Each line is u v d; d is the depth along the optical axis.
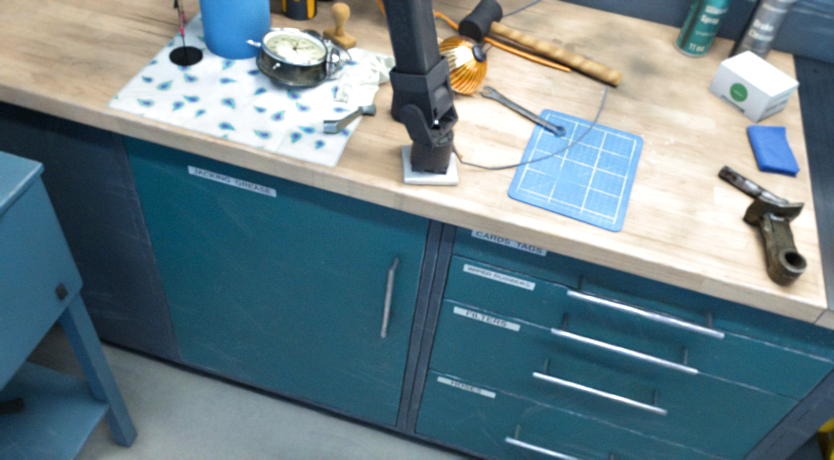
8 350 1.126
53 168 1.337
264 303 1.458
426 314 1.343
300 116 1.159
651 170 1.149
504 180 1.102
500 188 1.089
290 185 1.184
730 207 1.107
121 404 1.588
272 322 1.501
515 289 1.208
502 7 1.445
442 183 1.078
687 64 1.366
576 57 1.298
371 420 1.683
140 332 1.700
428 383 1.497
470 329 1.323
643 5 1.438
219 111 1.149
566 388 1.369
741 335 1.135
